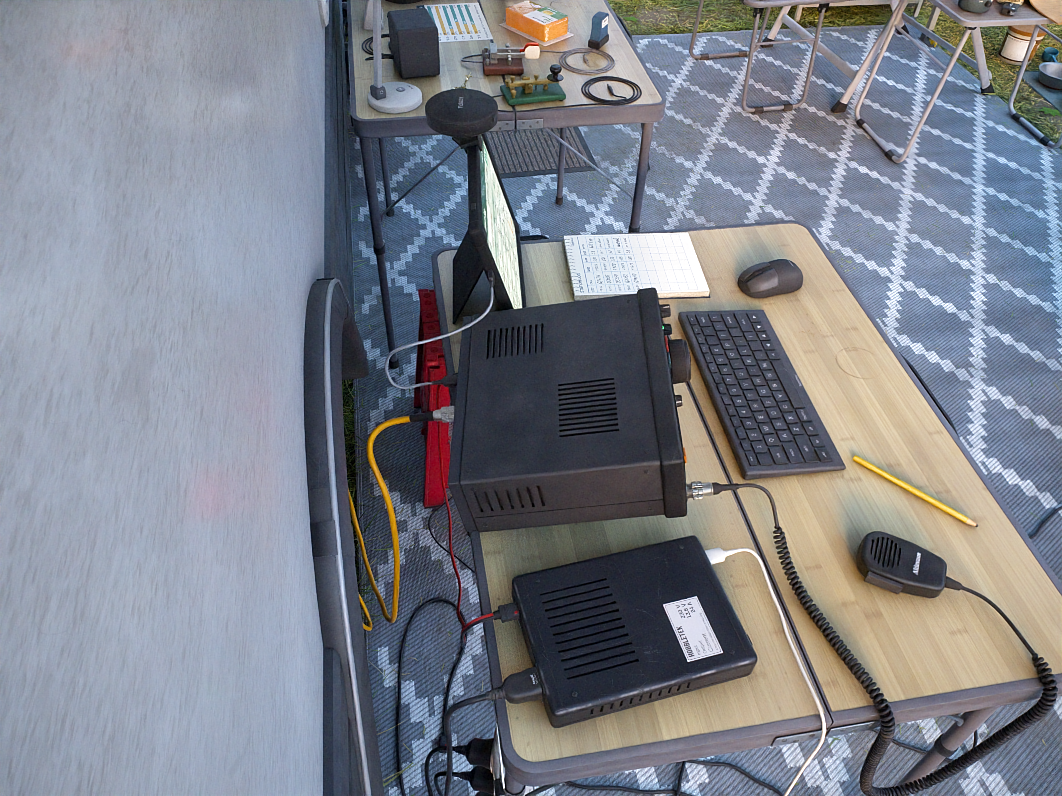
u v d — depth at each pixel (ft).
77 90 1.042
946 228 8.491
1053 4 8.448
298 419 2.646
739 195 8.797
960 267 8.019
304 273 3.215
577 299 3.911
